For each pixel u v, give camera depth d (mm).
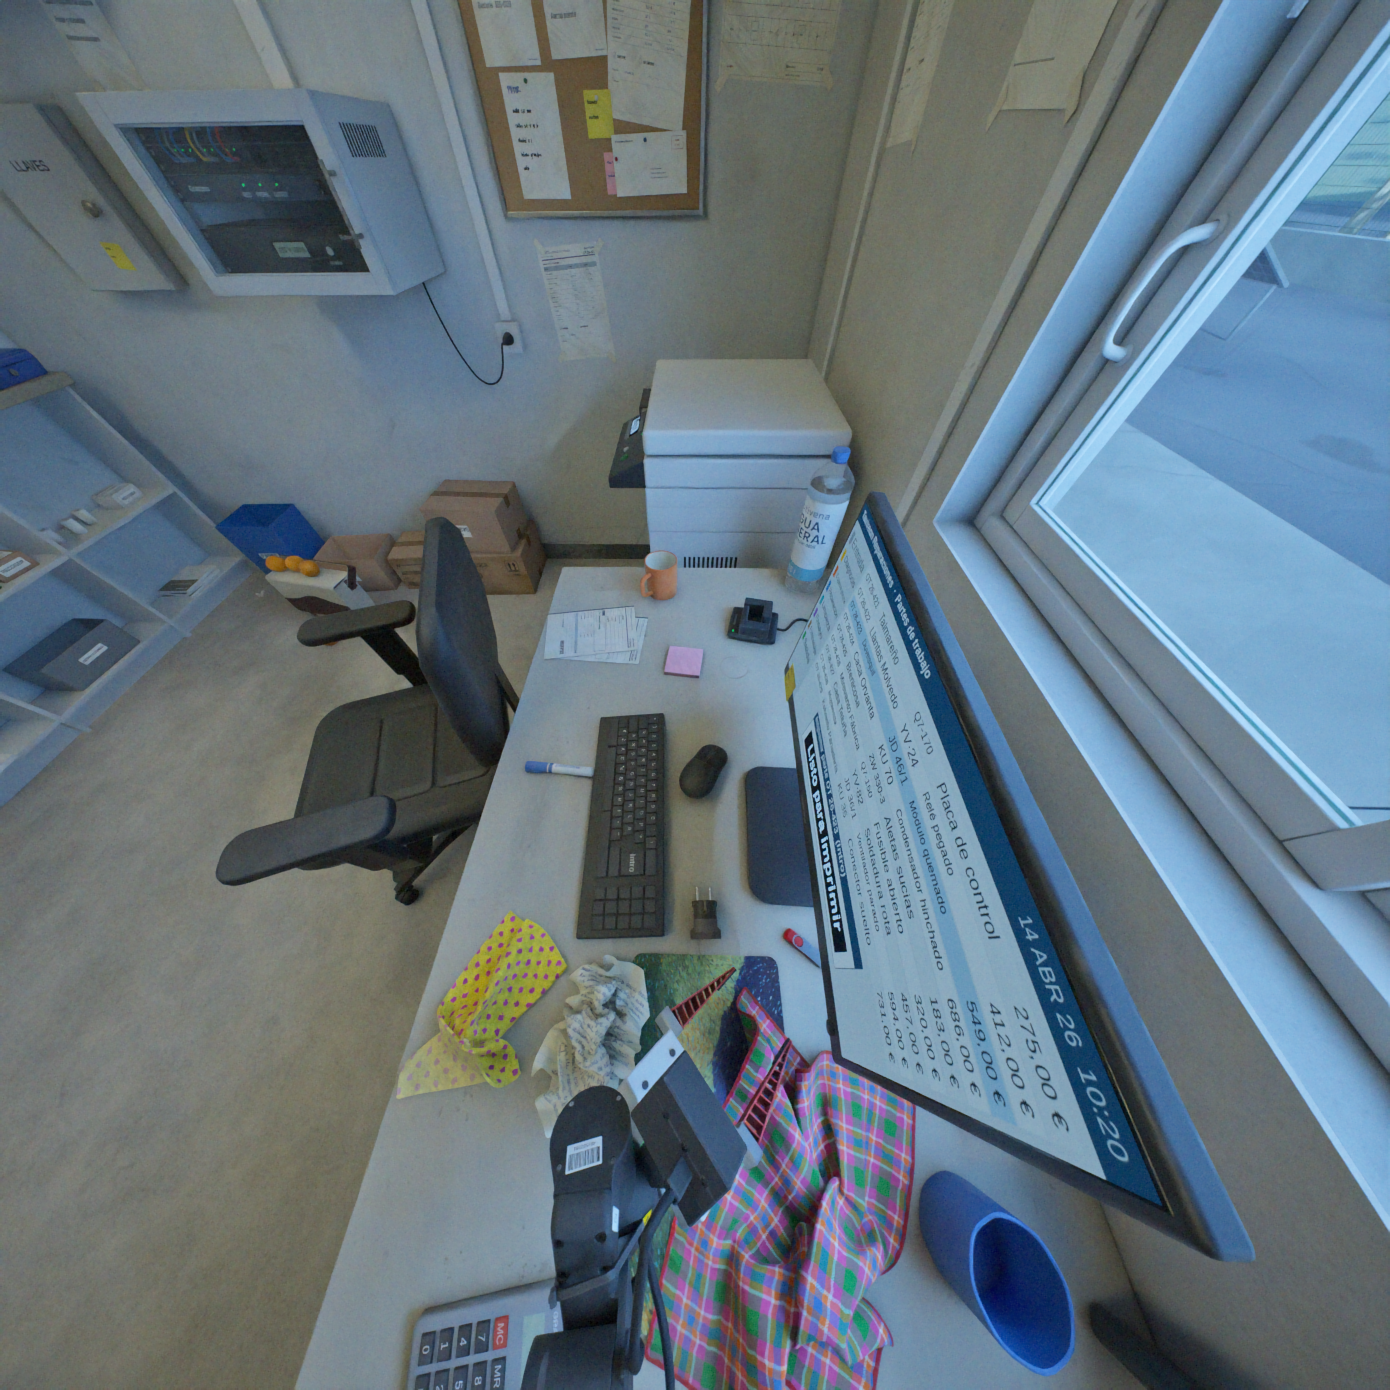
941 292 696
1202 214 400
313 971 1140
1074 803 443
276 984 1123
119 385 1655
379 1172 423
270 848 641
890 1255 385
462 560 746
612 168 1163
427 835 888
